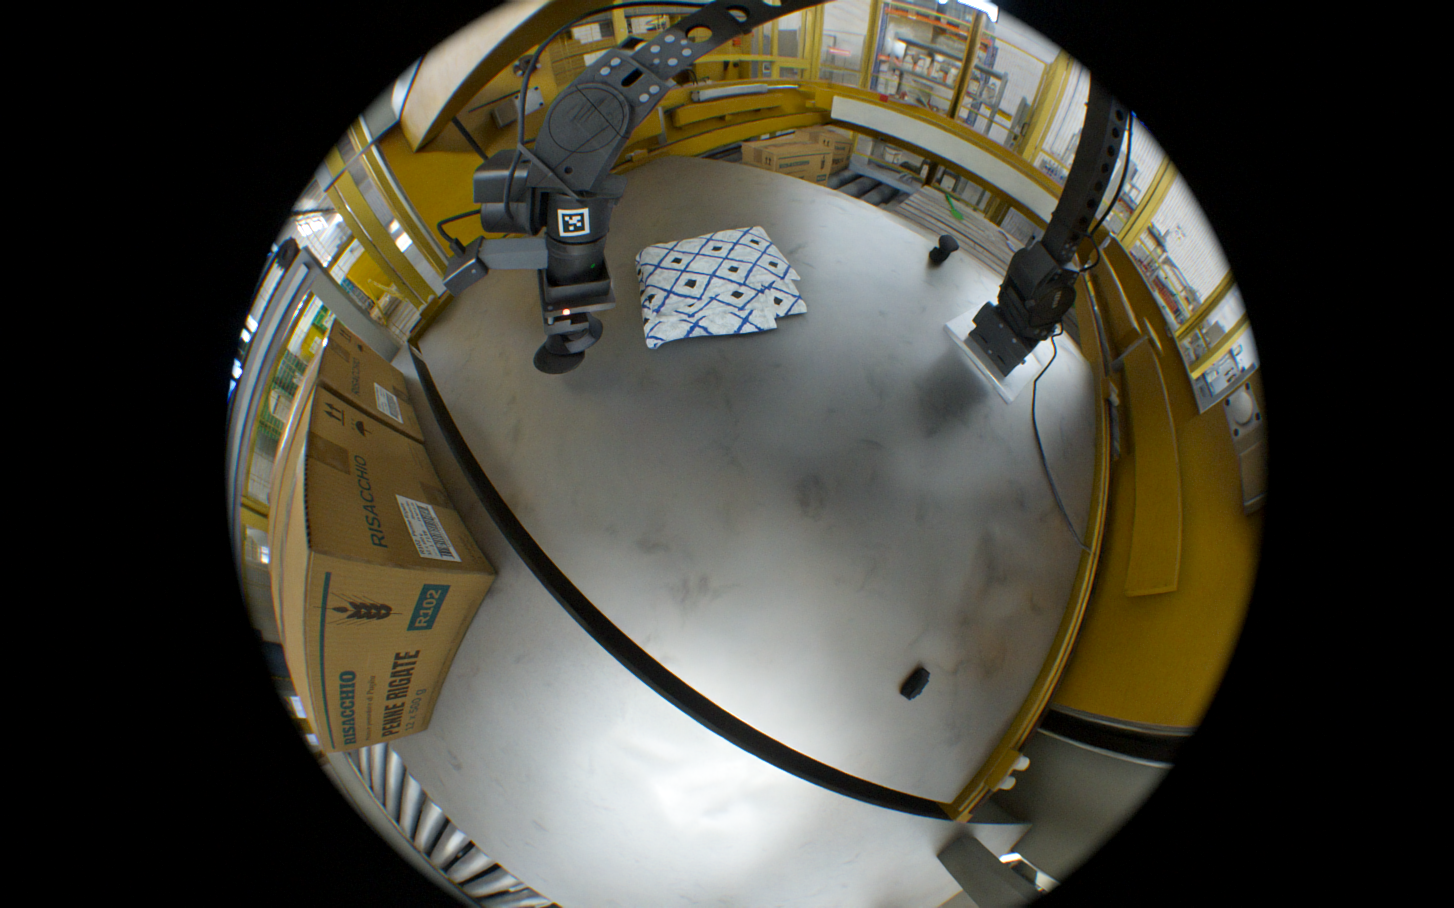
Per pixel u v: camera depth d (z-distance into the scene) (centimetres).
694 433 34.6
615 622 28.2
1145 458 23.8
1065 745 21.7
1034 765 24.8
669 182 56.2
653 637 27.9
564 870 12.7
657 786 21.7
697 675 26.7
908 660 26.7
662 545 30.8
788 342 38.5
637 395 36.2
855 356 38.0
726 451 33.9
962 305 42.4
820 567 30.1
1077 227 13.5
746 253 40.6
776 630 28.2
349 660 7.9
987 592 28.5
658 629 28.2
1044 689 21.6
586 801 19.9
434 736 19.3
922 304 41.8
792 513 31.8
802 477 33.0
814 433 34.6
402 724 14.0
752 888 14.6
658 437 34.5
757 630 28.2
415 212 27.3
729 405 35.7
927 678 24.9
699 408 35.6
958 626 27.5
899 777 21.6
